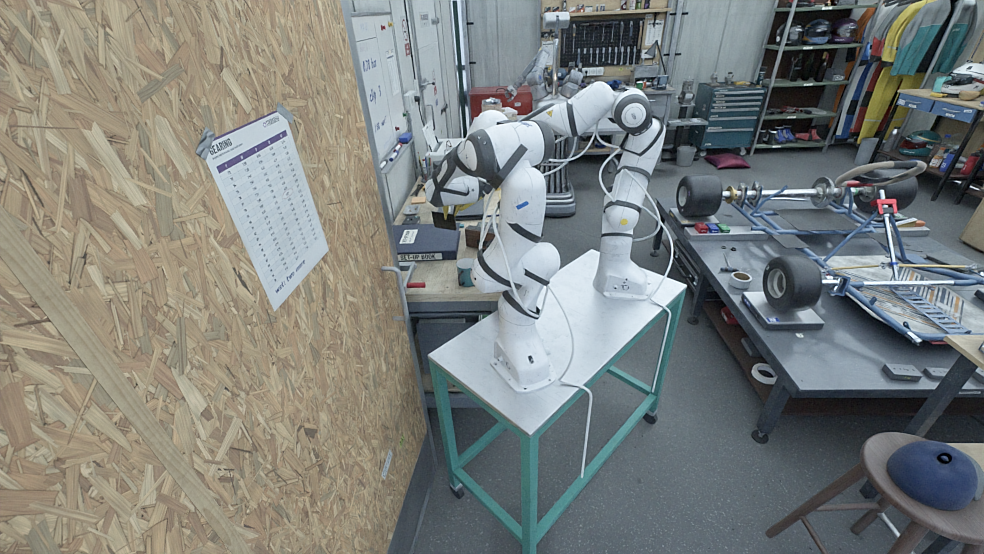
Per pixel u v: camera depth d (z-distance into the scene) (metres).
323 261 0.893
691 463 1.864
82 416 0.444
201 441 0.597
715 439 1.960
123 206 0.477
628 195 1.365
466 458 1.701
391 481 1.335
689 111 5.634
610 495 1.757
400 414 1.392
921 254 2.414
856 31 4.893
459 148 1.127
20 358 0.390
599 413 2.111
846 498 1.708
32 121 0.392
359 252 1.055
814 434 1.962
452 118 4.525
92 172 0.444
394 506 1.370
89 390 0.449
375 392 1.186
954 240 3.412
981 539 1.009
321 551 0.931
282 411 0.775
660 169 5.136
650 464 1.868
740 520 1.653
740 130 5.186
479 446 1.745
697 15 5.040
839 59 5.249
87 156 0.439
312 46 0.824
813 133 5.467
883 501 1.415
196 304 0.579
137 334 0.499
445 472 1.875
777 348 1.818
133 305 0.493
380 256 1.183
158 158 0.516
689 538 1.605
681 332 2.601
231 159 0.631
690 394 2.190
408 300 1.576
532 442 1.112
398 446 1.385
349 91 0.974
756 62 5.309
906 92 4.288
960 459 1.067
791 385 1.685
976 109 3.650
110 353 0.469
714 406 2.119
